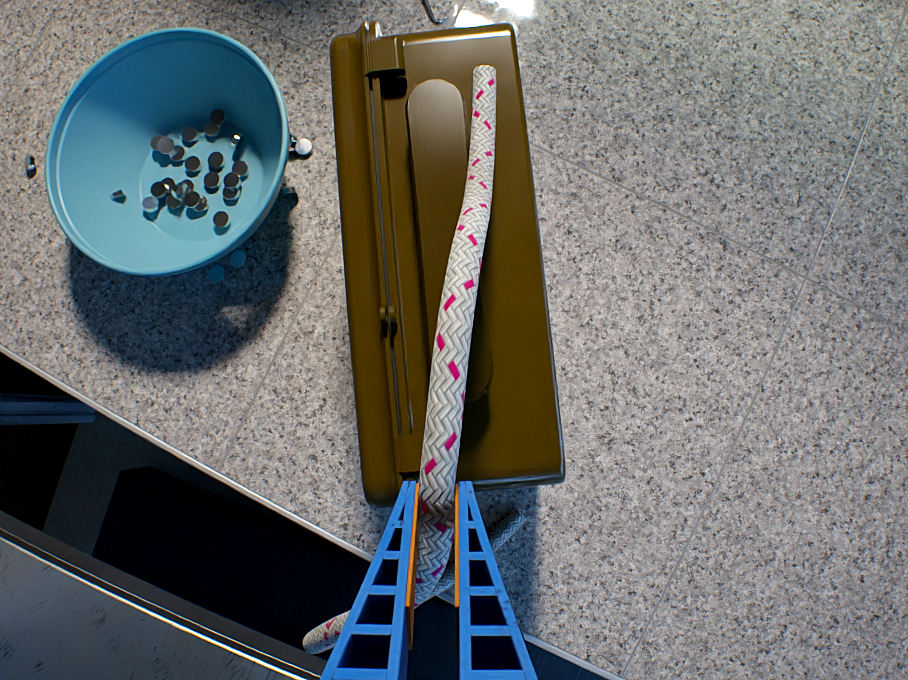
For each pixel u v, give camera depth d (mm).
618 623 415
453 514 198
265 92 411
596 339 432
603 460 425
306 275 443
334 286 441
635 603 416
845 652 407
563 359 431
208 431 435
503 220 295
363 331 289
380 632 148
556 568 419
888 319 426
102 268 449
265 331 440
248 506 1156
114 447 1174
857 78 442
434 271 271
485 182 254
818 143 439
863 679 405
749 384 426
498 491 425
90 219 411
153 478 1102
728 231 435
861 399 422
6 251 453
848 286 429
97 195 424
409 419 284
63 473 1184
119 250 411
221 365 439
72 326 446
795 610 411
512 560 421
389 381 282
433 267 271
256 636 529
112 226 424
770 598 412
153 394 439
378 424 285
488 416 287
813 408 423
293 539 1075
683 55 448
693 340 430
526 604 418
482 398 288
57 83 464
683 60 448
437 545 199
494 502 425
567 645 415
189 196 440
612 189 441
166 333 443
